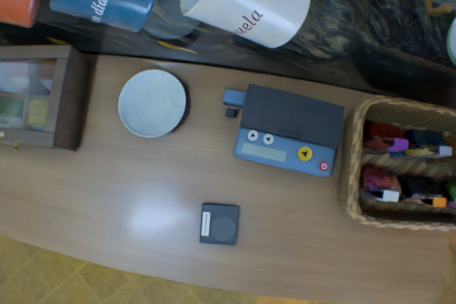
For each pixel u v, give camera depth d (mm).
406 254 546
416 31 335
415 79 473
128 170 572
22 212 566
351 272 546
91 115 584
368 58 442
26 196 569
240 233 557
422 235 549
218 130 577
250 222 559
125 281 1400
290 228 557
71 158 576
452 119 497
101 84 590
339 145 571
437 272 540
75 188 570
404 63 428
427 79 460
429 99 545
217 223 548
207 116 580
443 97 516
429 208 549
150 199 566
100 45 554
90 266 1409
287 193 563
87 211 565
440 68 410
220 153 573
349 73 514
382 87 543
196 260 553
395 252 547
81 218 564
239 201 563
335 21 362
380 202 552
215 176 569
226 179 568
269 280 547
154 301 1388
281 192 564
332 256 550
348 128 528
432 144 459
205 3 234
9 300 1389
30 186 571
